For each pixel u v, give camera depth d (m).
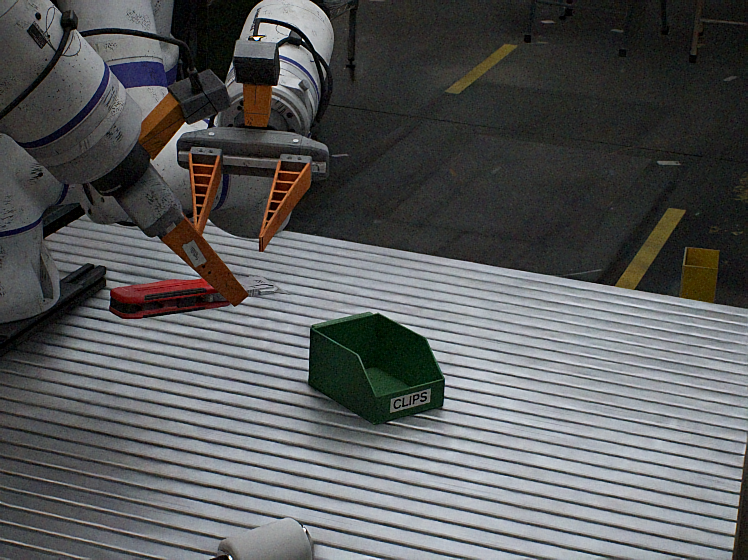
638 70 6.934
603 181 5.676
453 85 6.620
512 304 2.667
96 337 2.481
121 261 2.749
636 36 7.429
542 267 4.965
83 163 1.609
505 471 2.173
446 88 6.581
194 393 2.332
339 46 7.065
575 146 6.001
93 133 1.595
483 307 2.646
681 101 6.561
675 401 2.376
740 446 2.263
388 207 5.362
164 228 1.627
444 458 2.196
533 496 2.118
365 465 2.170
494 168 5.748
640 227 5.299
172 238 1.665
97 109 1.591
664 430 2.295
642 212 5.422
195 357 2.435
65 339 2.471
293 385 2.368
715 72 6.957
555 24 7.557
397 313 2.607
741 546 0.707
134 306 1.689
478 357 2.482
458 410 2.323
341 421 2.277
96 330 2.512
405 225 5.225
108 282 2.666
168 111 1.655
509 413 2.320
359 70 6.754
